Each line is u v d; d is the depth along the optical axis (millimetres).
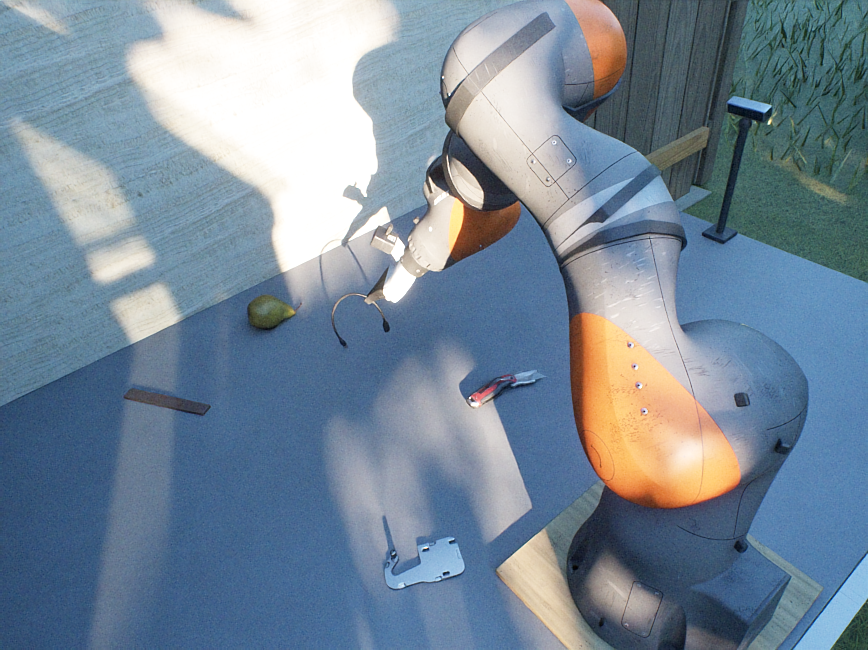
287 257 1584
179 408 1241
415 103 1612
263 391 1265
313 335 1387
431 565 933
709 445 557
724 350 586
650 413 564
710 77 2720
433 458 1093
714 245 1504
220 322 1457
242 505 1056
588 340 614
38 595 965
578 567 891
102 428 1228
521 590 882
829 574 873
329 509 1033
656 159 2698
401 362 1291
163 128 1253
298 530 1008
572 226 632
